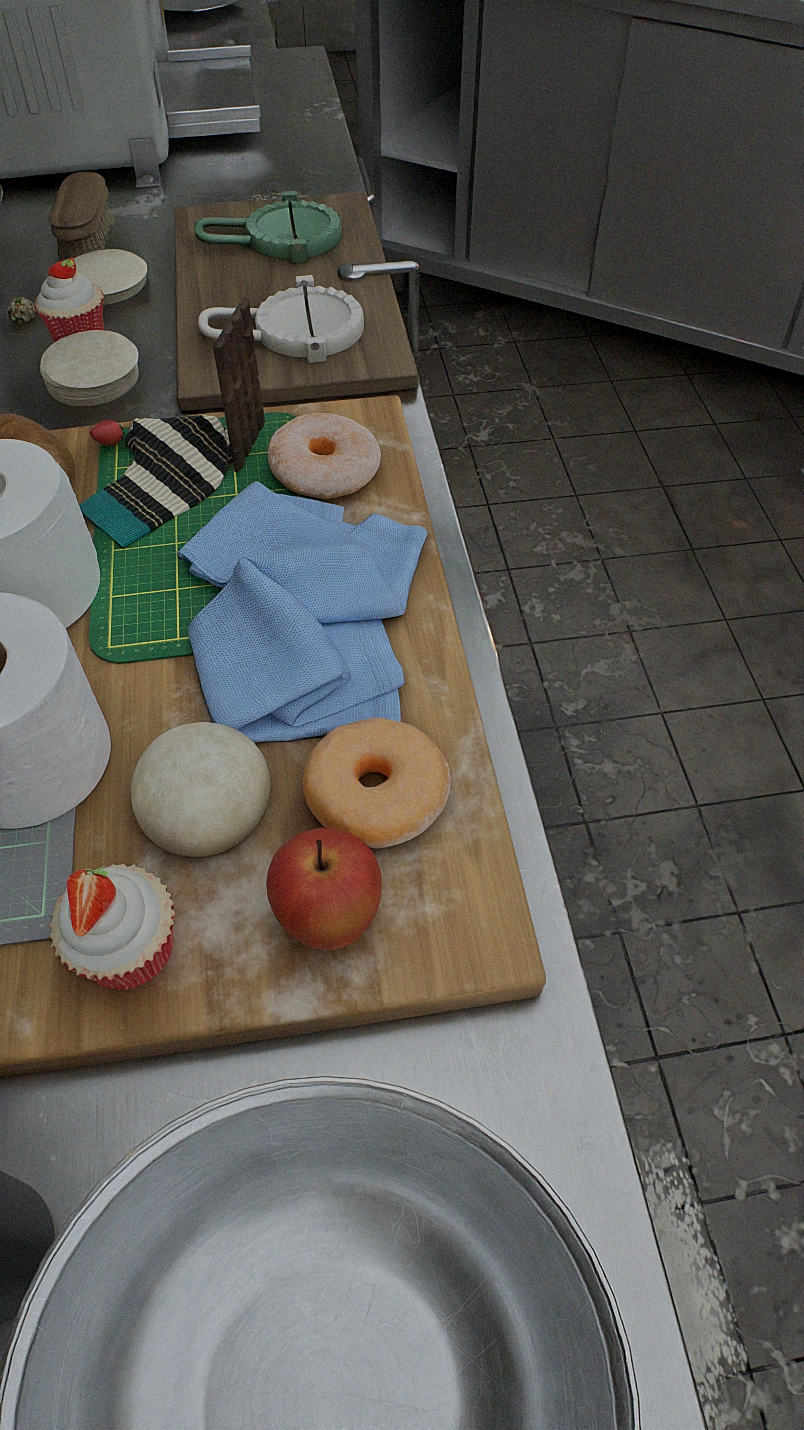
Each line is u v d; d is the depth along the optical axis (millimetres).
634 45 1806
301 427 777
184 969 541
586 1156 508
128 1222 430
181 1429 430
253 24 1692
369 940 552
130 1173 421
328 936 508
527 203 2171
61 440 821
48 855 581
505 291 2334
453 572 766
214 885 573
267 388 882
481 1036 547
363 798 572
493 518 2033
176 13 1727
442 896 569
